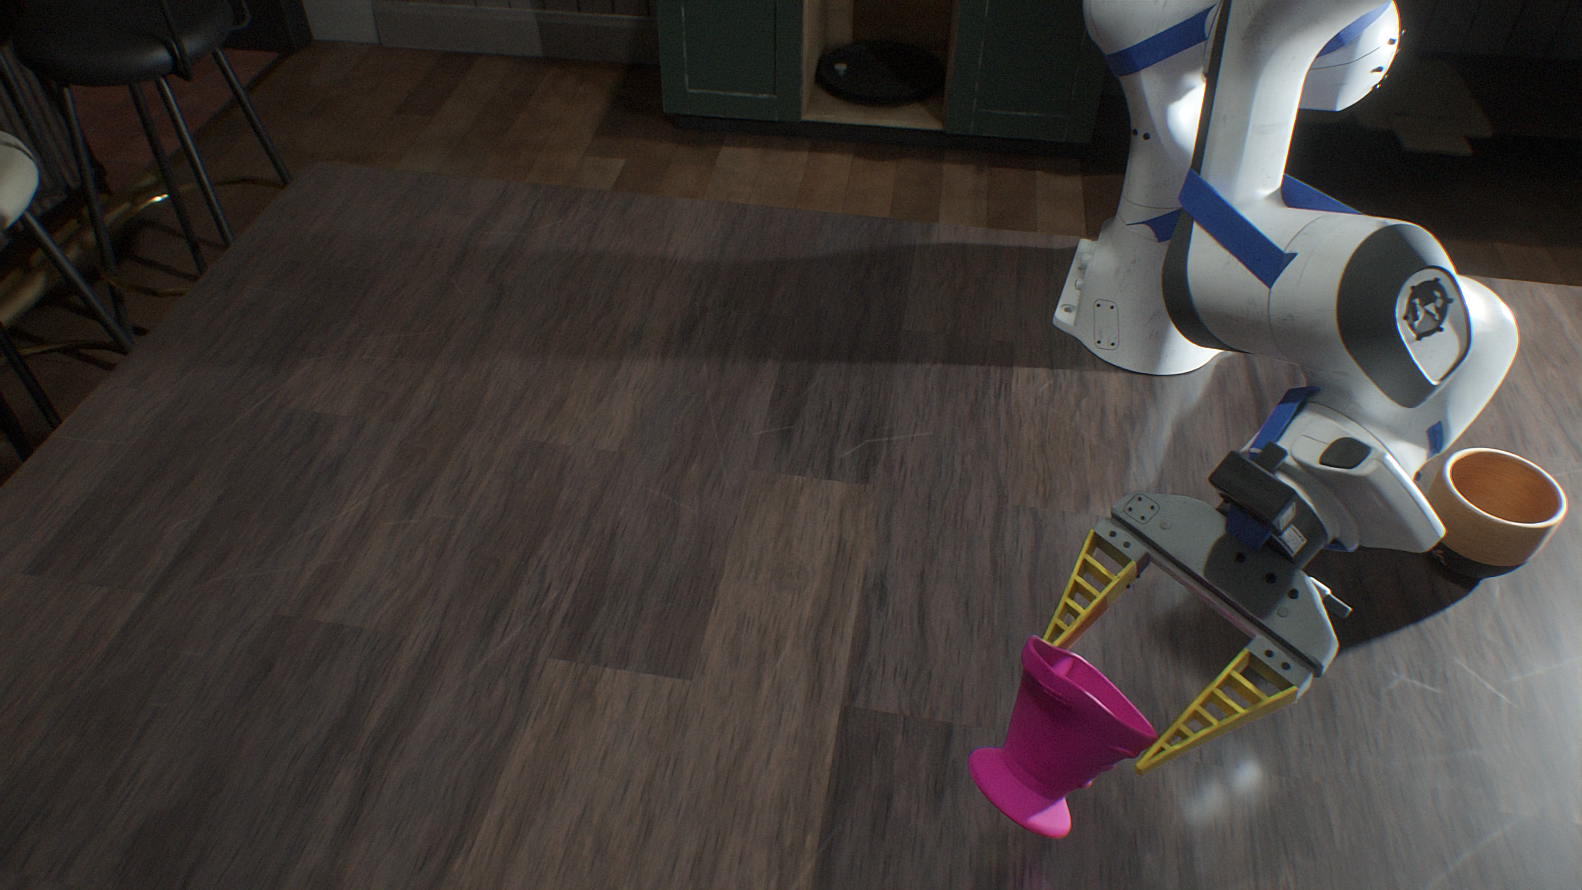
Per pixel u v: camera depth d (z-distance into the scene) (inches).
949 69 117.36
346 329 46.84
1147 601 36.10
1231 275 27.87
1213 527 27.72
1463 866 29.61
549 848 30.24
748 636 35.25
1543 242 111.71
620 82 138.72
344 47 146.60
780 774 31.77
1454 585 36.46
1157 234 41.04
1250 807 30.89
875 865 29.80
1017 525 38.54
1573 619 35.42
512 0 140.46
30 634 35.59
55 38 79.40
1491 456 36.33
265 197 119.87
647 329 46.66
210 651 35.04
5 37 99.58
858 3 133.01
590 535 38.39
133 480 40.52
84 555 37.96
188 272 109.91
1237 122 28.04
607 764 32.05
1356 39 33.93
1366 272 24.96
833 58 131.11
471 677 34.25
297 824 30.82
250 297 48.53
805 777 31.69
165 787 31.67
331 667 34.56
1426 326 25.27
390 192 54.69
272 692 33.93
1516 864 29.64
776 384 44.04
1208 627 35.33
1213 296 28.47
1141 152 40.08
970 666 34.35
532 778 31.76
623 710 33.34
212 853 30.24
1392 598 36.10
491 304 48.01
